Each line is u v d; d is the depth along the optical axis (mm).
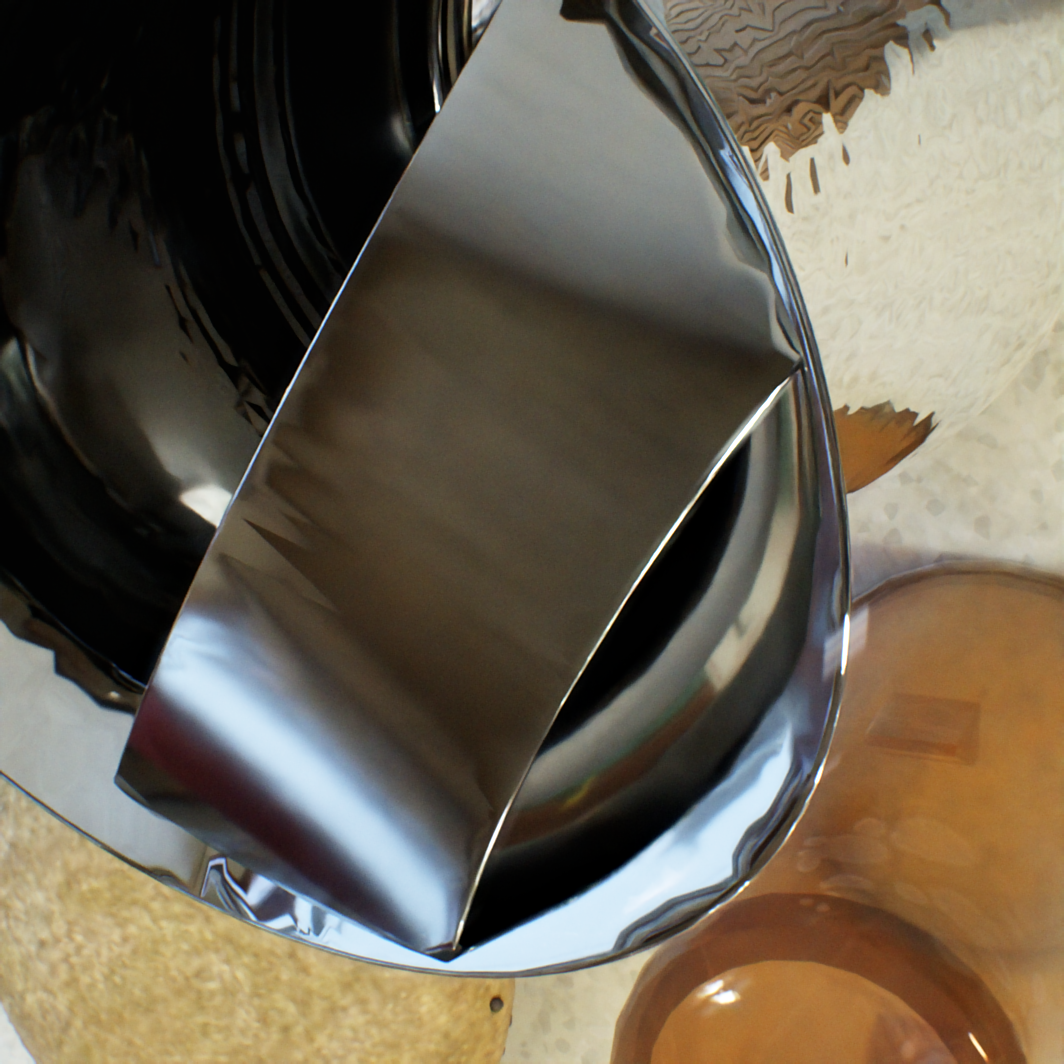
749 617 280
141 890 520
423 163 279
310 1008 515
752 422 270
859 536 510
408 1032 516
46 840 526
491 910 300
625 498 273
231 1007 521
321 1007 515
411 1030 516
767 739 277
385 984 513
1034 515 498
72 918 526
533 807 301
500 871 301
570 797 298
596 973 554
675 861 285
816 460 269
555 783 301
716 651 284
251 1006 519
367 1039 516
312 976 514
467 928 301
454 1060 521
